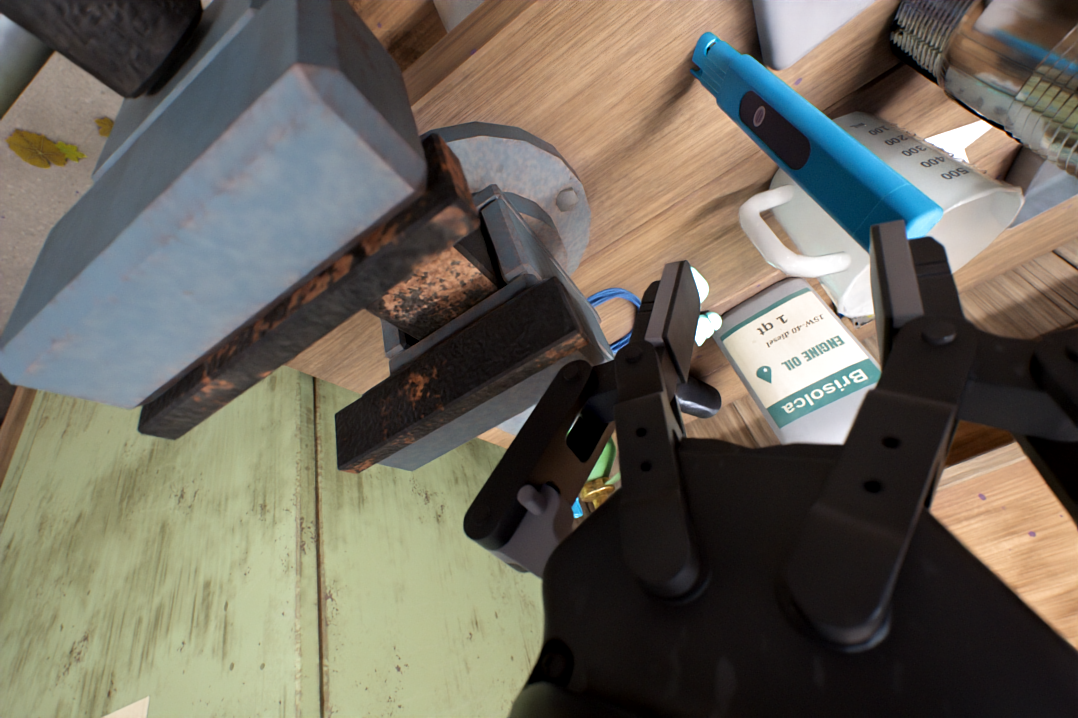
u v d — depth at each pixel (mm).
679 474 91
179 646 402
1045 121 194
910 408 75
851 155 158
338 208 80
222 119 72
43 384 92
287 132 67
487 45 197
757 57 238
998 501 515
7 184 923
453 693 439
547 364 141
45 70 800
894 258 104
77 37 94
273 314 98
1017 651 56
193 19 103
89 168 942
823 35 218
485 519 108
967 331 84
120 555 509
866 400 79
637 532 81
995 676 55
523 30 195
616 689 73
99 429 674
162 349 94
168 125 89
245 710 338
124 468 585
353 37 82
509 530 110
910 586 65
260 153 68
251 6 94
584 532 96
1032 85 193
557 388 129
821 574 64
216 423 515
